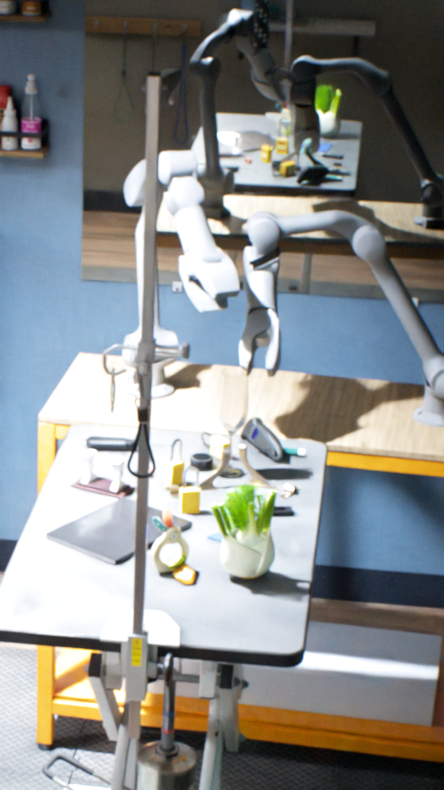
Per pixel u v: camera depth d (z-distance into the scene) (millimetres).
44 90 4902
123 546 3580
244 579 3481
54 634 3300
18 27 4844
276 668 4469
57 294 5134
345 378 4466
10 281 5144
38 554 3575
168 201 4024
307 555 3569
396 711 4428
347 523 5254
